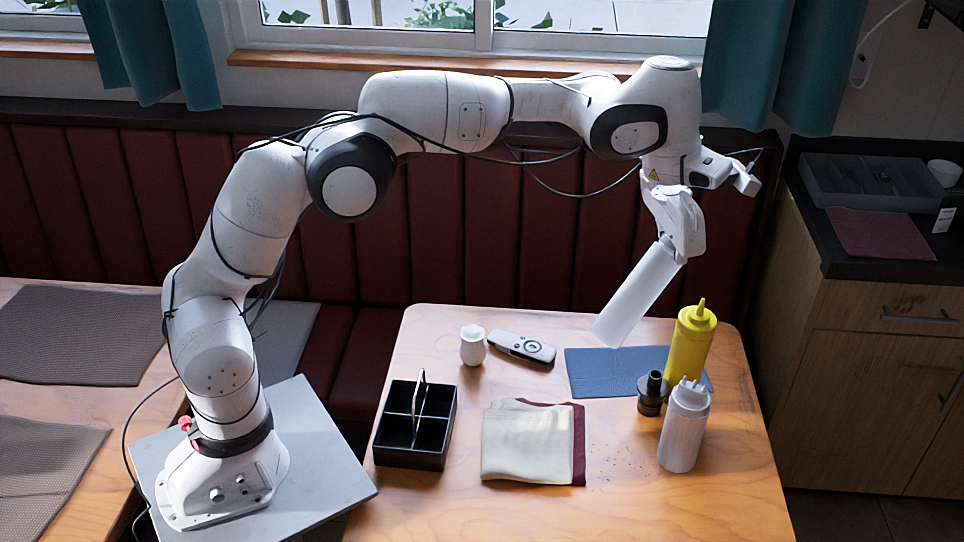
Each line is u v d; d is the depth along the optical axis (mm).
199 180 2014
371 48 1899
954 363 1757
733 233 1957
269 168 961
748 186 1124
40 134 1983
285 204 986
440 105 962
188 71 1740
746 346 2027
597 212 1960
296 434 1358
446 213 2000
